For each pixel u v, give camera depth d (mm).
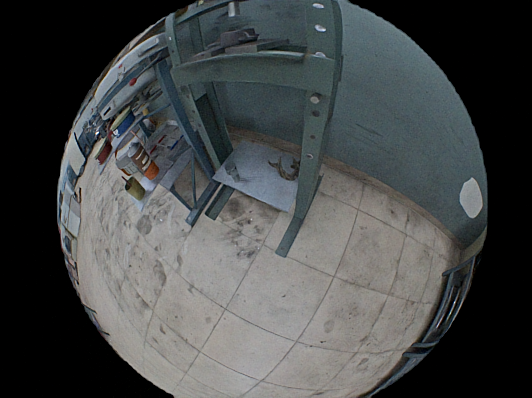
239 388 429
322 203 948
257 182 738
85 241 881
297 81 267
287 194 706
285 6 196
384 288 700
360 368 440
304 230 890
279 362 568
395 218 872
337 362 518
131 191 441
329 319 672
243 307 732
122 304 649
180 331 641
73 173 1430
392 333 532
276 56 207
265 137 1116
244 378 493
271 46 228
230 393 379
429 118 351
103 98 178
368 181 962
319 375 480
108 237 913
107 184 1210
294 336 646
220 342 631
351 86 517
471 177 242
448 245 692
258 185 731
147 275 794
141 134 920
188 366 494
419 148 526
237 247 871
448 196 533
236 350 609
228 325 684
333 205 939
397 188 842
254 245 872
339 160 961
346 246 839
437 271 636
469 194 315
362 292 715
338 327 642
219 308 729
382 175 847
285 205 686
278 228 904
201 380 429
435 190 609
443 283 557
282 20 304
